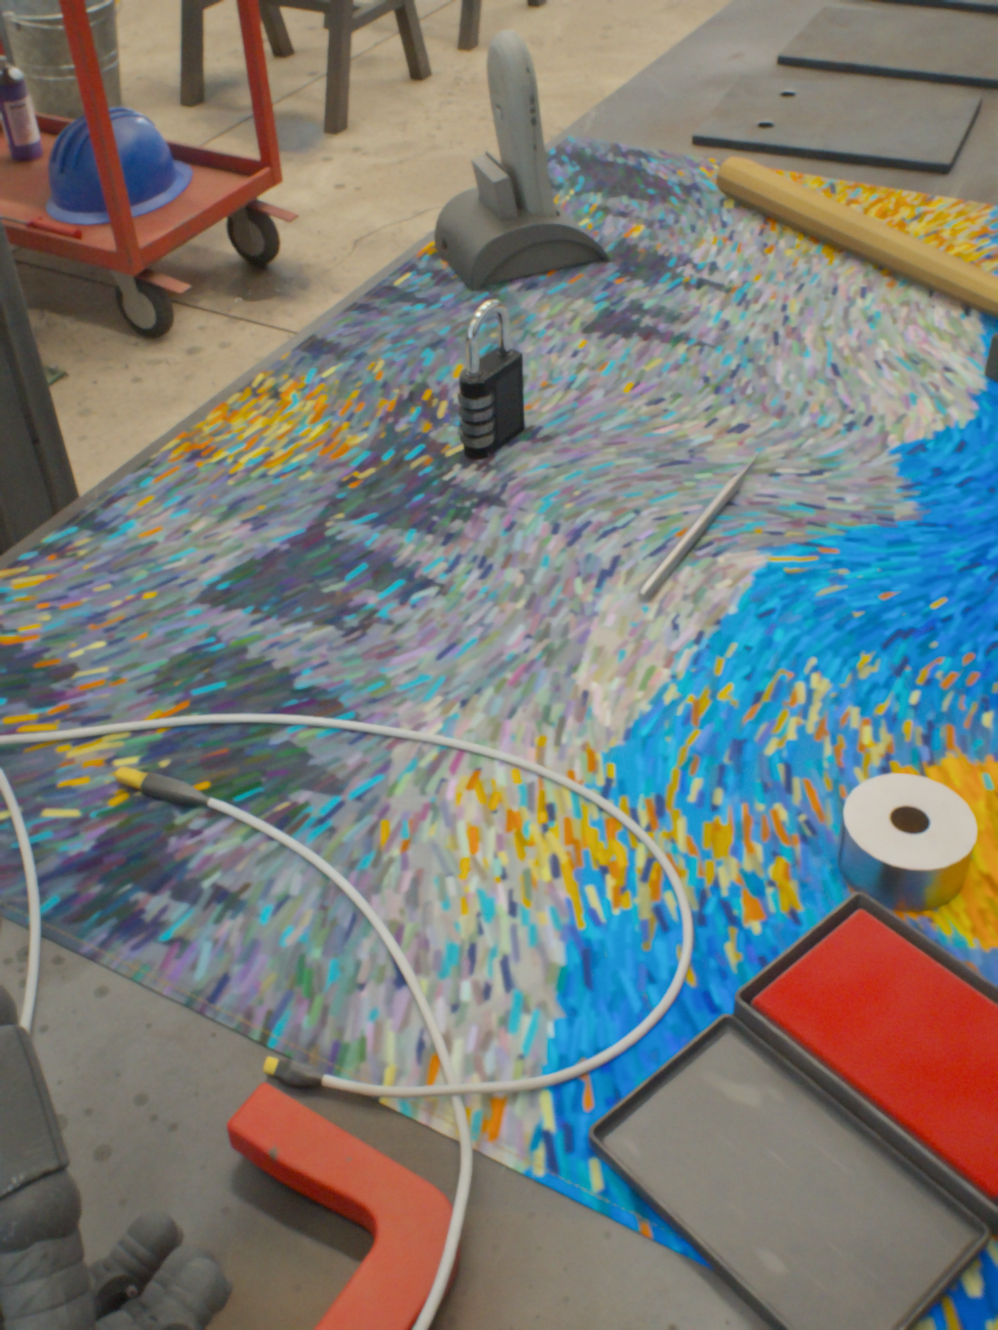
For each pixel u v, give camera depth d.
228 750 0.632
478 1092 0.491
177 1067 0.511
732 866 0.570
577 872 0.571
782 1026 0.497
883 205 1.031
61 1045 0.520
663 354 0.882
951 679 0.649
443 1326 0.439
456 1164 0.479
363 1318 0.423
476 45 3.878
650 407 0.836
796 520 0.746
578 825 0.590
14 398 1.077
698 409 0.832
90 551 0.749
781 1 1.387
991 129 1.129
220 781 0.617
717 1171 0.469
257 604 0.710
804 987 0.508
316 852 0.584
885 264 0.940
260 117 2.747
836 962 0.516
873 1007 0.501
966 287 0.893
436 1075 0.504
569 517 0.756
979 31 1.275
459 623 0.692
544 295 0.948
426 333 0.915
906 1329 0.424
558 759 0.620
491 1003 0.525
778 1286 0.440
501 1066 0.505
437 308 0.940
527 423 0.828
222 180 2.855
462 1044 0.513
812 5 1.374
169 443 0.826
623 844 0.581
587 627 0.686
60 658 0.684
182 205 2.770
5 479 1.106
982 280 0.887
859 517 0.746
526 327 0.915
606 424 0.824
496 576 0.720
